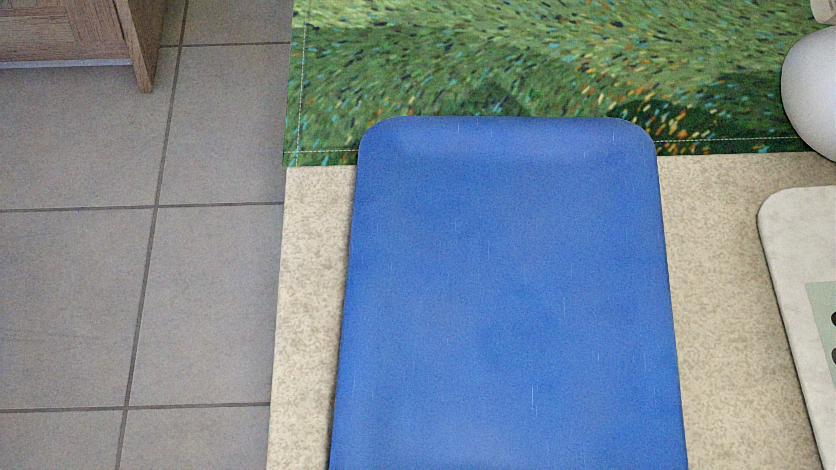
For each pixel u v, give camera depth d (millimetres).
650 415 452
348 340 476
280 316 566
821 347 527
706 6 683
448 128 542
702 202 600
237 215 1793
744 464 515
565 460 447
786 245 560
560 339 478
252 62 1984
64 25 1840
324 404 537
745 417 528
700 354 548
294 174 618
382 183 523
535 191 524
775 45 663
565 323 483
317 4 693
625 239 504
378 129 542
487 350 476
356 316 482
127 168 1854
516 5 688
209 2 2074
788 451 518
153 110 1925
